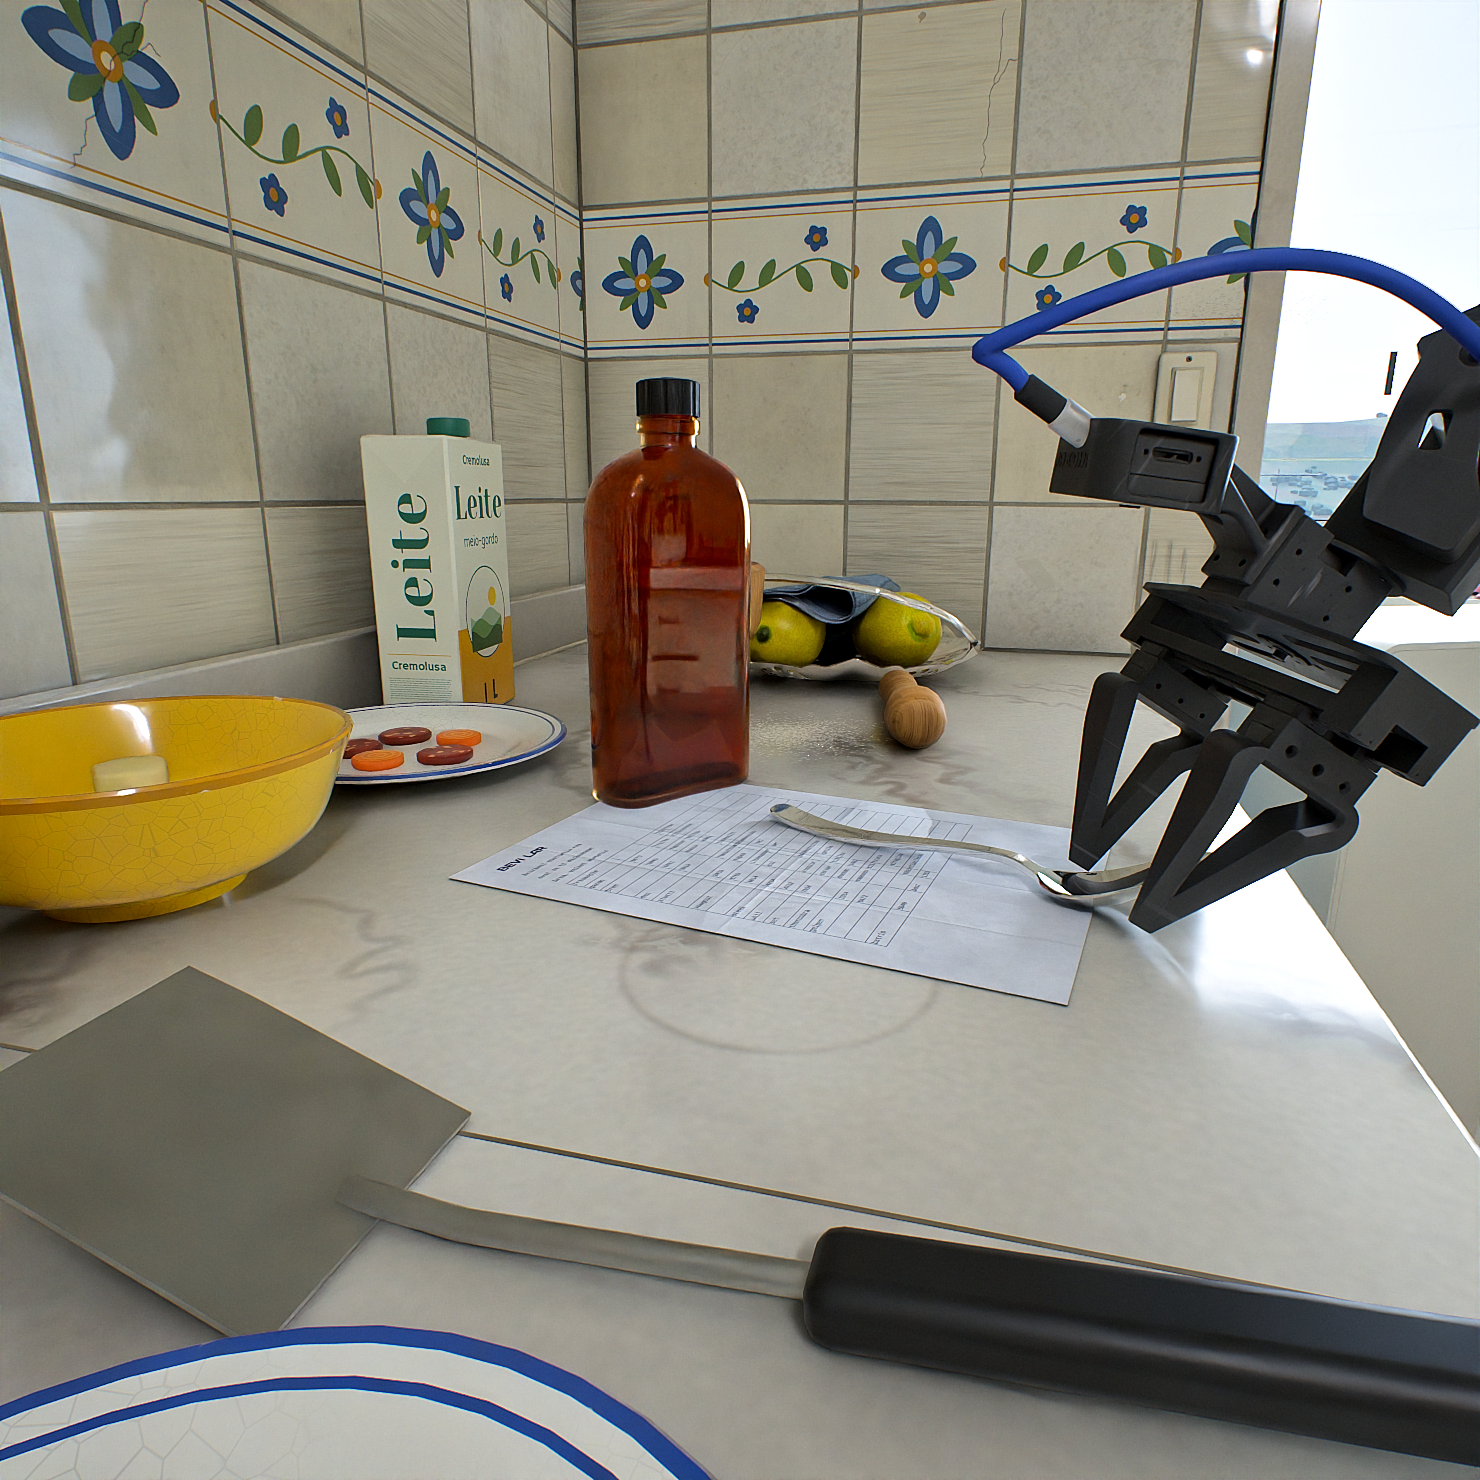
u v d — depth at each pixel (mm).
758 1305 198
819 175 967
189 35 555
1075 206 916
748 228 996
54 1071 223
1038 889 405
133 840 332
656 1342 189
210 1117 226
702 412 1053
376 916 377
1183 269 292
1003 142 919
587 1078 274
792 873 420
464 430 704
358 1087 249
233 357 601
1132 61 878
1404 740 298
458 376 839
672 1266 198
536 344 968
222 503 603
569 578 1076
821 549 1055
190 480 577
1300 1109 262
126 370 531
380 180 723
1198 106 873
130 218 528
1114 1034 298
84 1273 205
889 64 928
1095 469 314
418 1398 149
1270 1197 229
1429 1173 237
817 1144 247
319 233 665
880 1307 179
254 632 634
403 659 683
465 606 680
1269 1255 211
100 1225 195
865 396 1005
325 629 699
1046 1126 254
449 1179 233
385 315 741
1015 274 943
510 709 664
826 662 941
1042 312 304
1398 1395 157
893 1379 181
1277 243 876
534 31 921
